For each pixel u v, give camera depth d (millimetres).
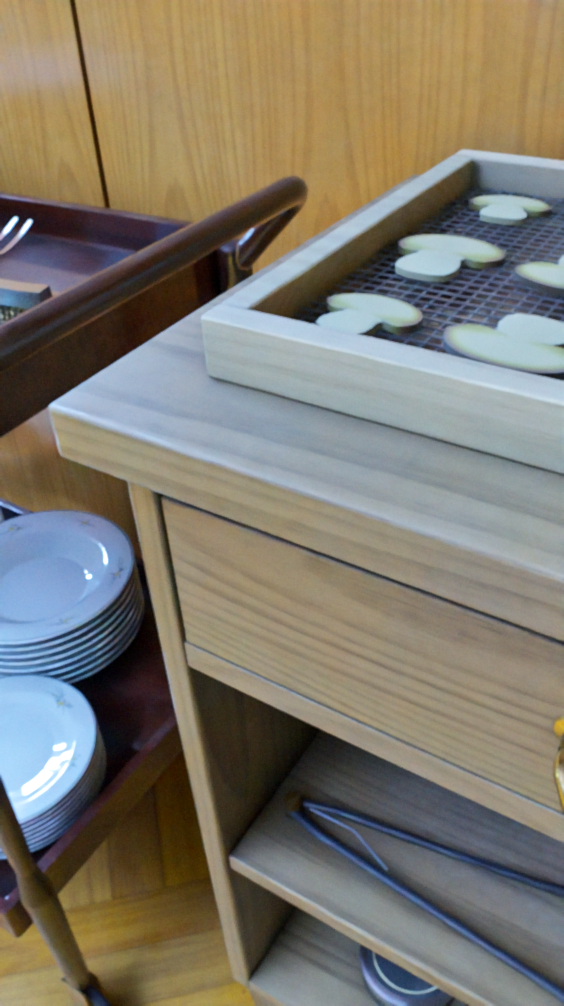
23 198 854
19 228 879
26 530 1056
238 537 397
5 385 565
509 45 575
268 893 721
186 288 698
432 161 652
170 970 928
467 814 635
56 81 814
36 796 800
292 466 337
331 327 393
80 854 811
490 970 542
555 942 553
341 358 350
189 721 525
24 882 713
